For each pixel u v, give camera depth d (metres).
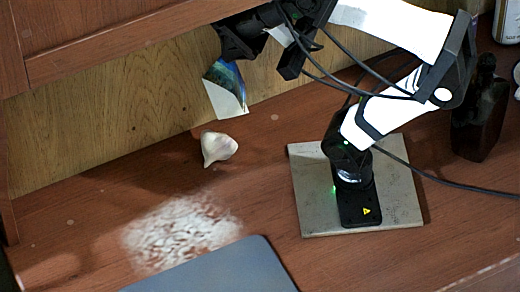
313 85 2.480
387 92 2.117
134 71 2.243
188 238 2.250
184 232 2.257
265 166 2.352
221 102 2.293
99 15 1.725
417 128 2.403
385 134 2.159
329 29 2.410
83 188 2.328
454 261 2.205
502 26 2.506
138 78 2.259
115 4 1.726
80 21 1.717
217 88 2.266
